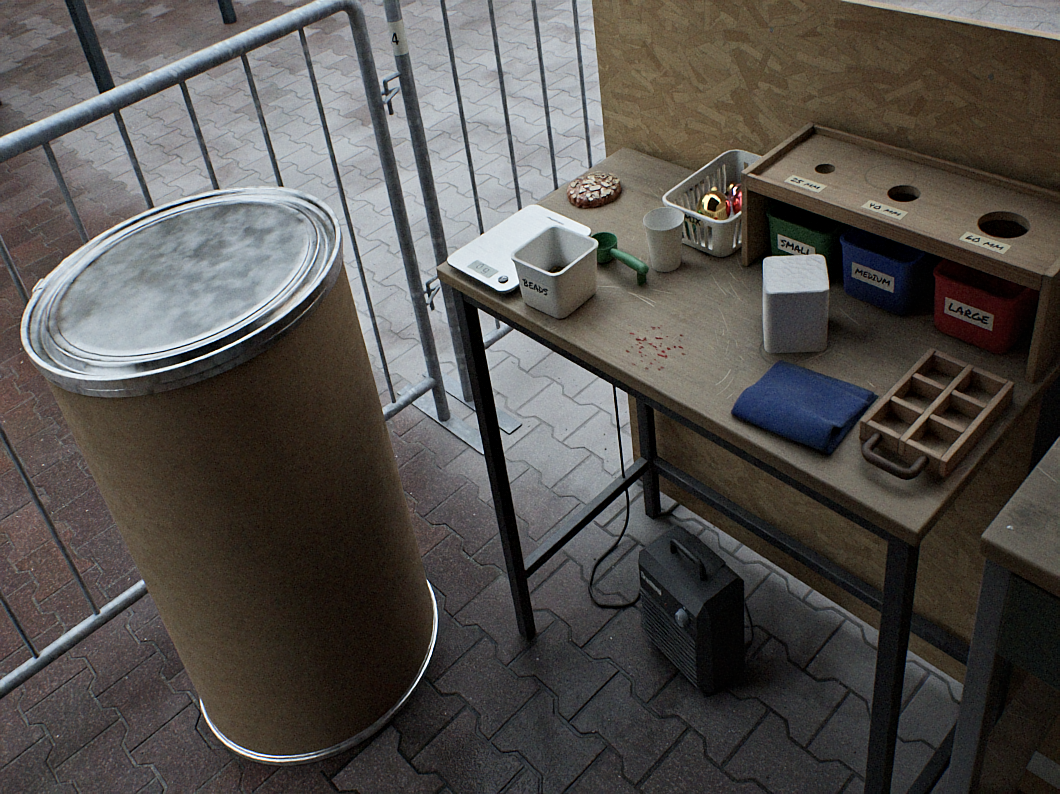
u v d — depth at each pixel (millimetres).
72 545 2685
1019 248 1278
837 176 1482
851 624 2132
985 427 1231
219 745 2137
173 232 1880
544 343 1603
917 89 1454
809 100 1606
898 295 1418
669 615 2002
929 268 1430
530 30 5131
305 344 1665
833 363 1382
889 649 1288
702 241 1660
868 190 1440
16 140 1812
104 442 1640
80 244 4034
